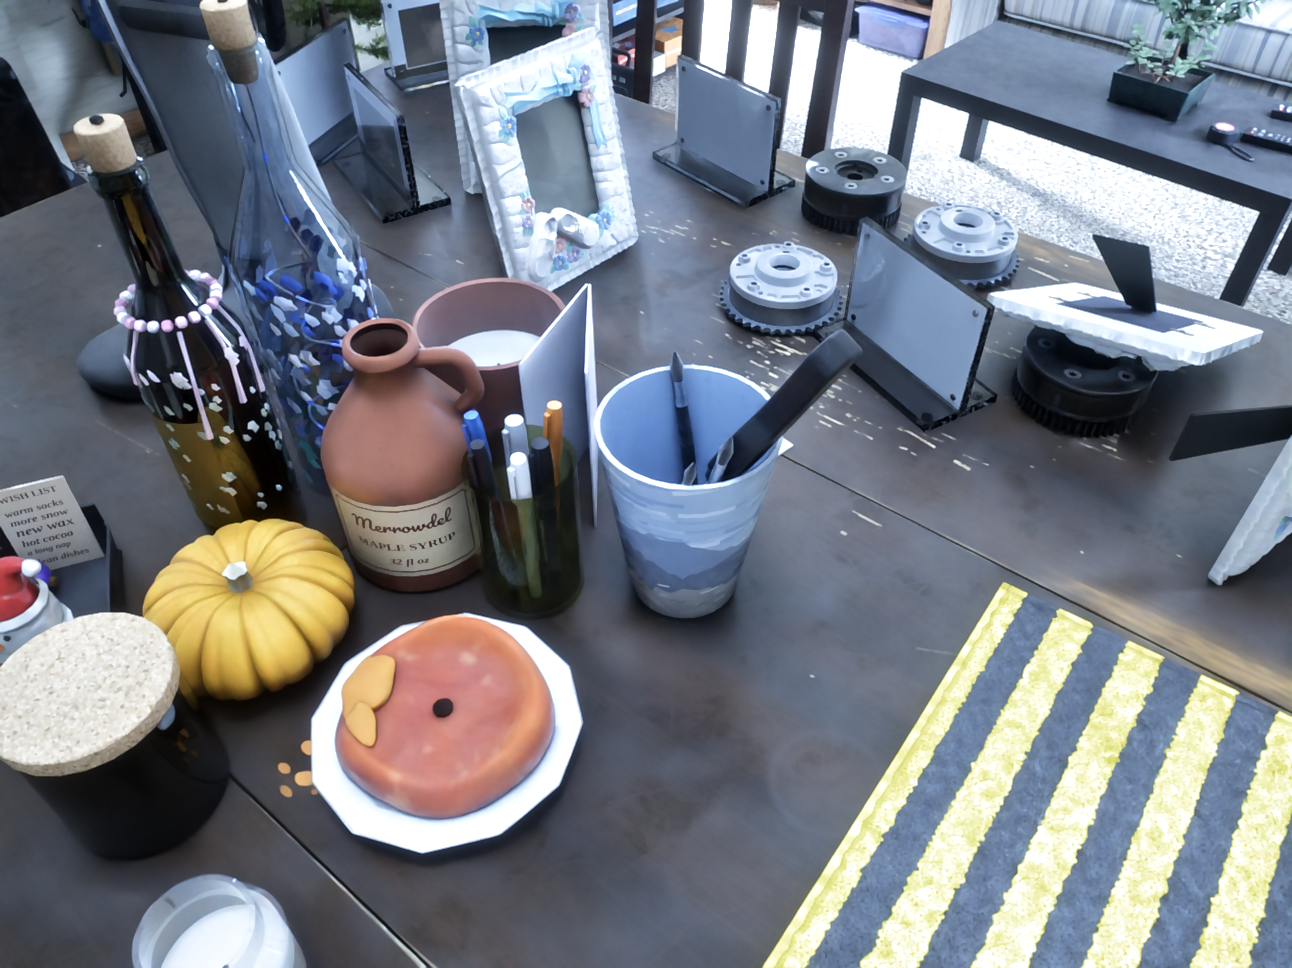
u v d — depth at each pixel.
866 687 0.660
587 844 0.583
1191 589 0.718
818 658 0.677
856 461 0.815
